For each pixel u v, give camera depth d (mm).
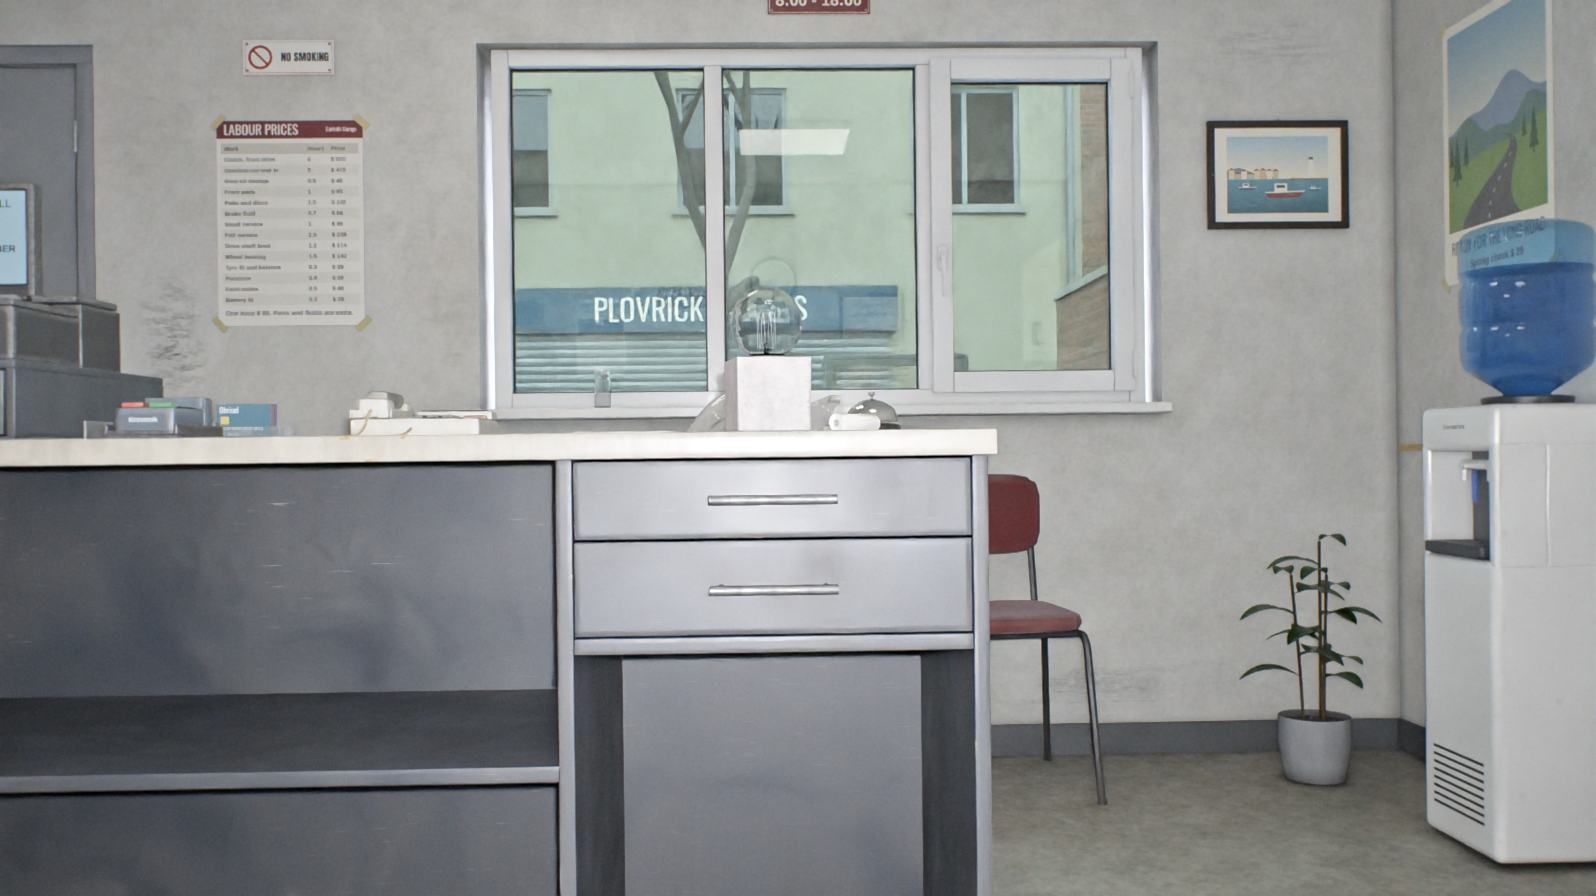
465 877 2199
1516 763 2763
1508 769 2763
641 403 3902
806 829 2214
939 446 1623
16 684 2179
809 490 1639
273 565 2191
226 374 3815
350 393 3824
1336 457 3901
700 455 1615
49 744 1812
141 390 2025
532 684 2202
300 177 3820
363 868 2194
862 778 2217
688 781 2209
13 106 3817
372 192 3826
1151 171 3965
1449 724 2951
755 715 2212
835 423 1778
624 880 2194
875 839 2217
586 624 1632
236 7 3816
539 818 2202
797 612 1639
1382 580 3905
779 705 2213
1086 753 3869
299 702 2105
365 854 2194
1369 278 3904
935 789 2042
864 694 2217
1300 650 3898
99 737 1855
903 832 2218
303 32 3822
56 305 1860
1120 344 3918
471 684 2199
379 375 3826
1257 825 3118
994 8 3875
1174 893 2647
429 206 3831
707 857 2209
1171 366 3888
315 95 3822
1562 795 2766
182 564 2187
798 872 2214
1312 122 3884
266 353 3818
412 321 3829
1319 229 3901
